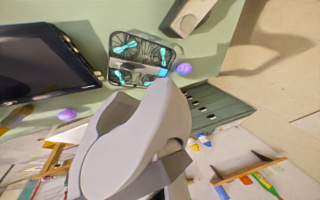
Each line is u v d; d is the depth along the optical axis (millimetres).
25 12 116
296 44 587
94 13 132
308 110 683
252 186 913
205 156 1180
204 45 217
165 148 69
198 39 202
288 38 603
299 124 764
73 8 124
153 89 85
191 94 1402
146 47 186
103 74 204
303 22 528
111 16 139
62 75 157
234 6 173
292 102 740
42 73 147
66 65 147
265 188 842
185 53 219
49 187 1274
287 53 638
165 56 211
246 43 819
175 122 75
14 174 2323
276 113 881
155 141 55
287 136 895
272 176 936
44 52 128
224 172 1031
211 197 913
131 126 64
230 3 168
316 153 764
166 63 205
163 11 151
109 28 149
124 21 147
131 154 51
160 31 169
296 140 845
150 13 148
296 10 529
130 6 137
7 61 125
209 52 236
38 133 1419
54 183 1299
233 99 1165
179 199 53
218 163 1101
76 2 121
